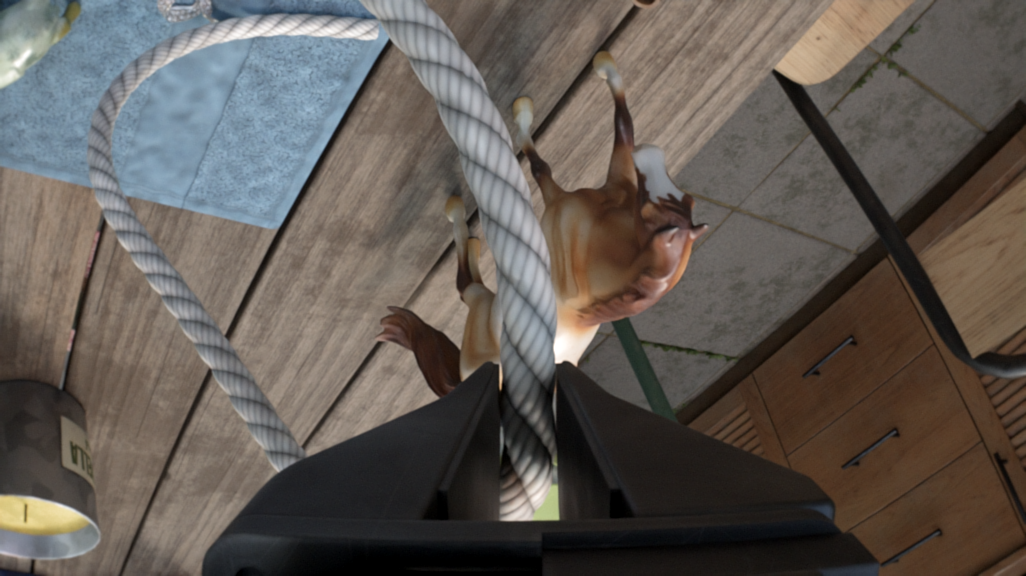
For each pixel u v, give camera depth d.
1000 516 1.544
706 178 1.675
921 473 1.733
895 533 1.754
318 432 0.649
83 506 0.489
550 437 0.148
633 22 0.410
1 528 0.515
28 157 0.374
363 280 0.518
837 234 1.936
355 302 0.533
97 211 0.421
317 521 0.077
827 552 0.071
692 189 1.692
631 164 0.392
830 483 1.937
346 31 0.361
